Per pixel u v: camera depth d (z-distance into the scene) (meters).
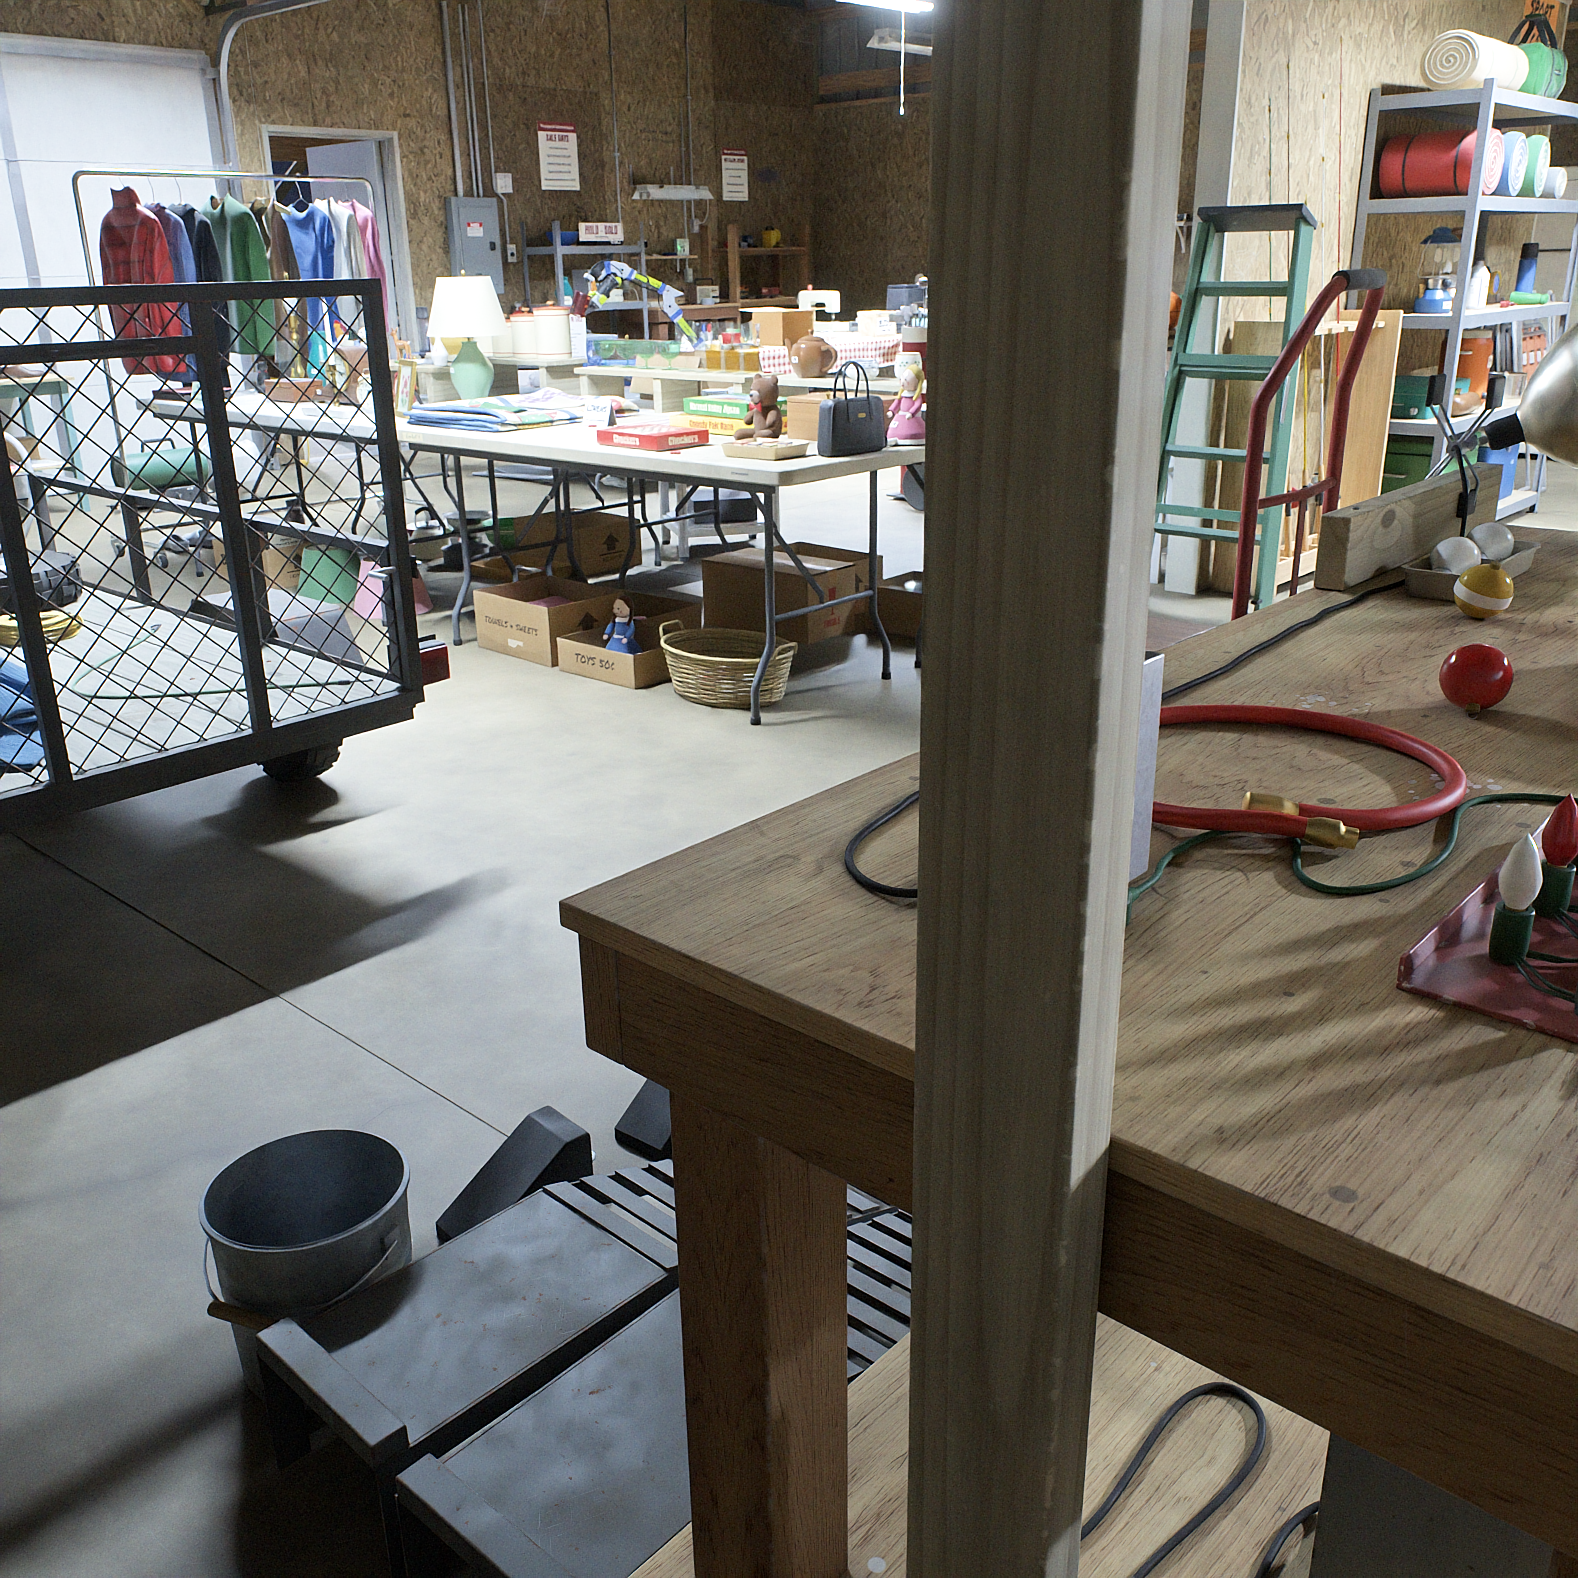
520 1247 1.680
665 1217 1.764
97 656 3.287
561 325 5.389
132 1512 1.535
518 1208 1.749
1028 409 0.554
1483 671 1.237
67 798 2.494
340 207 6.696
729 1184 0.961
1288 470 5.253
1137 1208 0.680
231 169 8.750
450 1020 2.518
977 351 0.562
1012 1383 0.707
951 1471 0.757
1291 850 0.988
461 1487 1.321
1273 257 5.374
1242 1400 1.297
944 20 0.533
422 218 9.894
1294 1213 0.618
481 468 9.253
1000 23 0.518
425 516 7.539
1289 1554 1.144
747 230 12.169
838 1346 1.053
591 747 3.914
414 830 3.366
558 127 10.545
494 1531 1.275
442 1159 2.128
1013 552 0.576
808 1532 1.080
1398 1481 0.888
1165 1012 0.782
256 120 8.904
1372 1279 0.600
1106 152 0.505
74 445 7.769
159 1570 1.466
